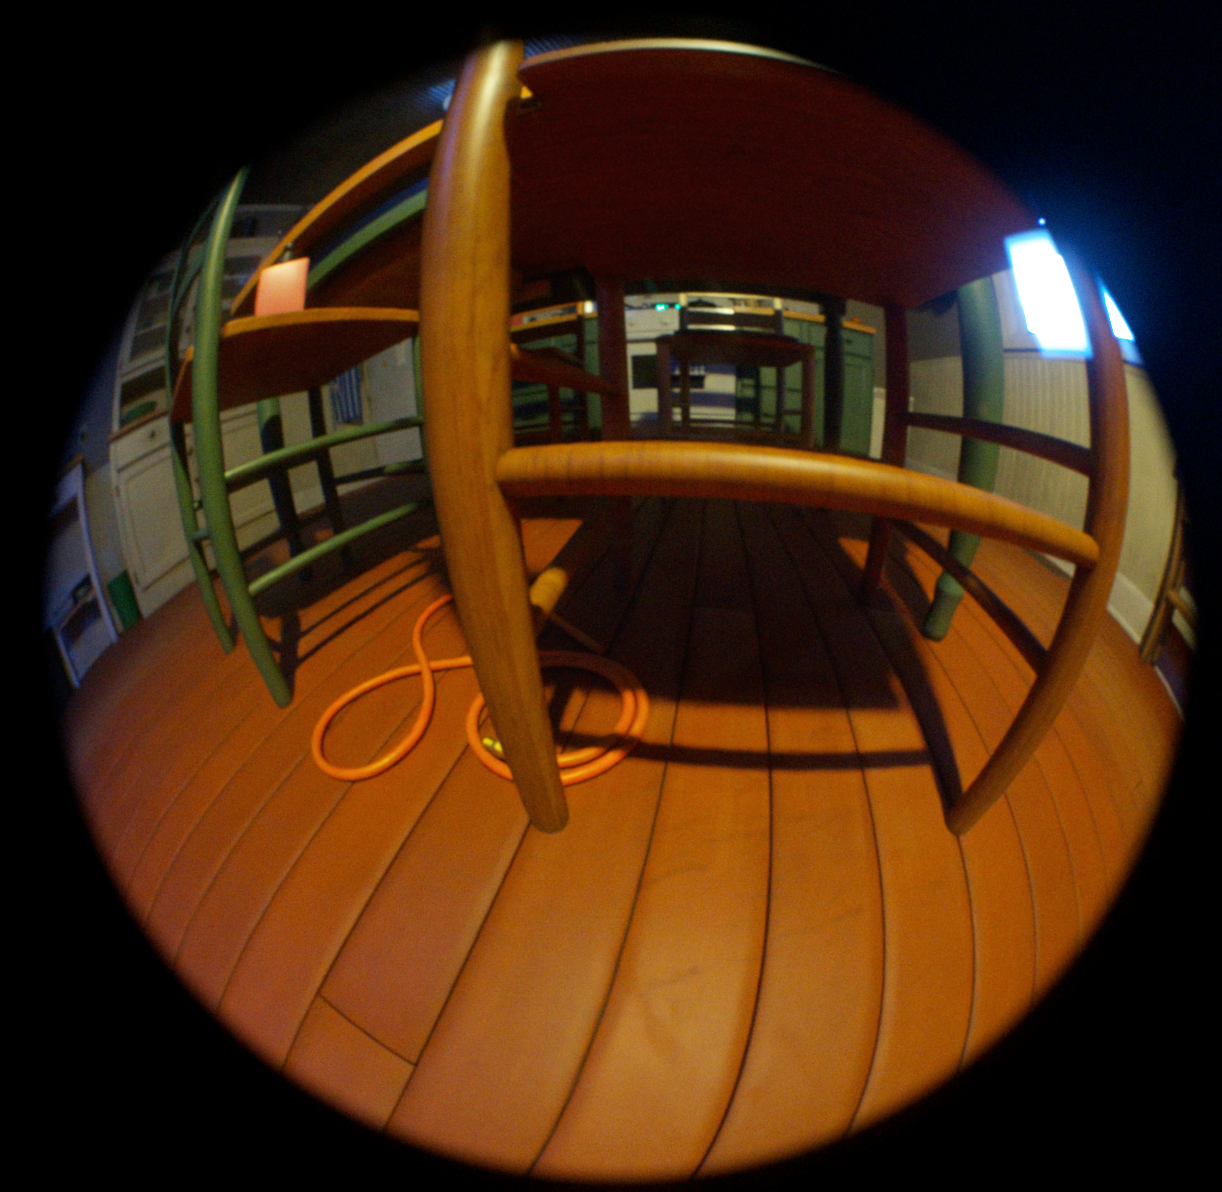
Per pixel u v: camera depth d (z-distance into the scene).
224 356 0.149
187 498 0.262
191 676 0.319
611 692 0.340
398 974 0.106
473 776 0.255
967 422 0.180
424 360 0.095
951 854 0.142
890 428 0.330
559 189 0.126
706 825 0.215
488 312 0.090
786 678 0.341
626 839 0.211
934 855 0.148
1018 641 0.137
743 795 0.233
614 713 0.316
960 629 0.381
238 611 0.237
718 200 0.138
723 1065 0.066
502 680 0.150
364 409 2.112
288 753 0.245
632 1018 0.102
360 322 0.280
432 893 0.165
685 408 1.100
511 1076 0.059
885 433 0.340
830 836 0.191
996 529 0.082
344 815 0.204
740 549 0.646
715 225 0.179
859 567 0.570
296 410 1.517
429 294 0.081
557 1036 0.090
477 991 0.110
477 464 0.112
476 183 0.056
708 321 0.949
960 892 0.112
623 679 0.339
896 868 0.153
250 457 1.063
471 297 0.084
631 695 0.320
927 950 0.088
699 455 0.103
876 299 0.248
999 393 0.185
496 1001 0.107
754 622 0.432
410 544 0.782
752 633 0.412
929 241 0.089
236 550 0.226
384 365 1.928
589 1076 0.065
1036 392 0.540
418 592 0.548
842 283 0.238
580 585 0.543
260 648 0.266
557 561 0.234
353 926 0.127
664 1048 0.083
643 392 1.842
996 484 1.002
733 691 0.331
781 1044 0.071
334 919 0.125
